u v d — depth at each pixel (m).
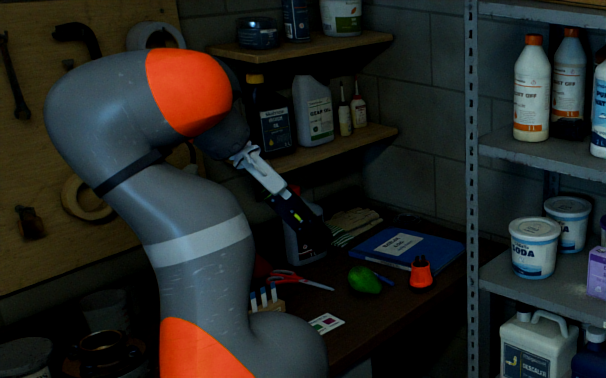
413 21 2.100
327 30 2.018
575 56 1.698
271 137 1.892
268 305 1.718
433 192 2.299
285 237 1.946
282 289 1.851
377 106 2.288
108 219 1.658
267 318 1.029
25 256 1.516
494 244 2.168
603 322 1.608
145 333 1.633
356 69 2.277
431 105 2.177
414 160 2.291
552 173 2.036
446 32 2.055
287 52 1.788
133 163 0.898
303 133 1.997
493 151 1.594
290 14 1.871
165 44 1.681
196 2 1.747
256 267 1.902
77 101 0.862
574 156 1.555
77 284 1.649
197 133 0.953
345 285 1.887
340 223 2.195
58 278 1.607
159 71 0.886
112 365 1.411
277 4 1.960
